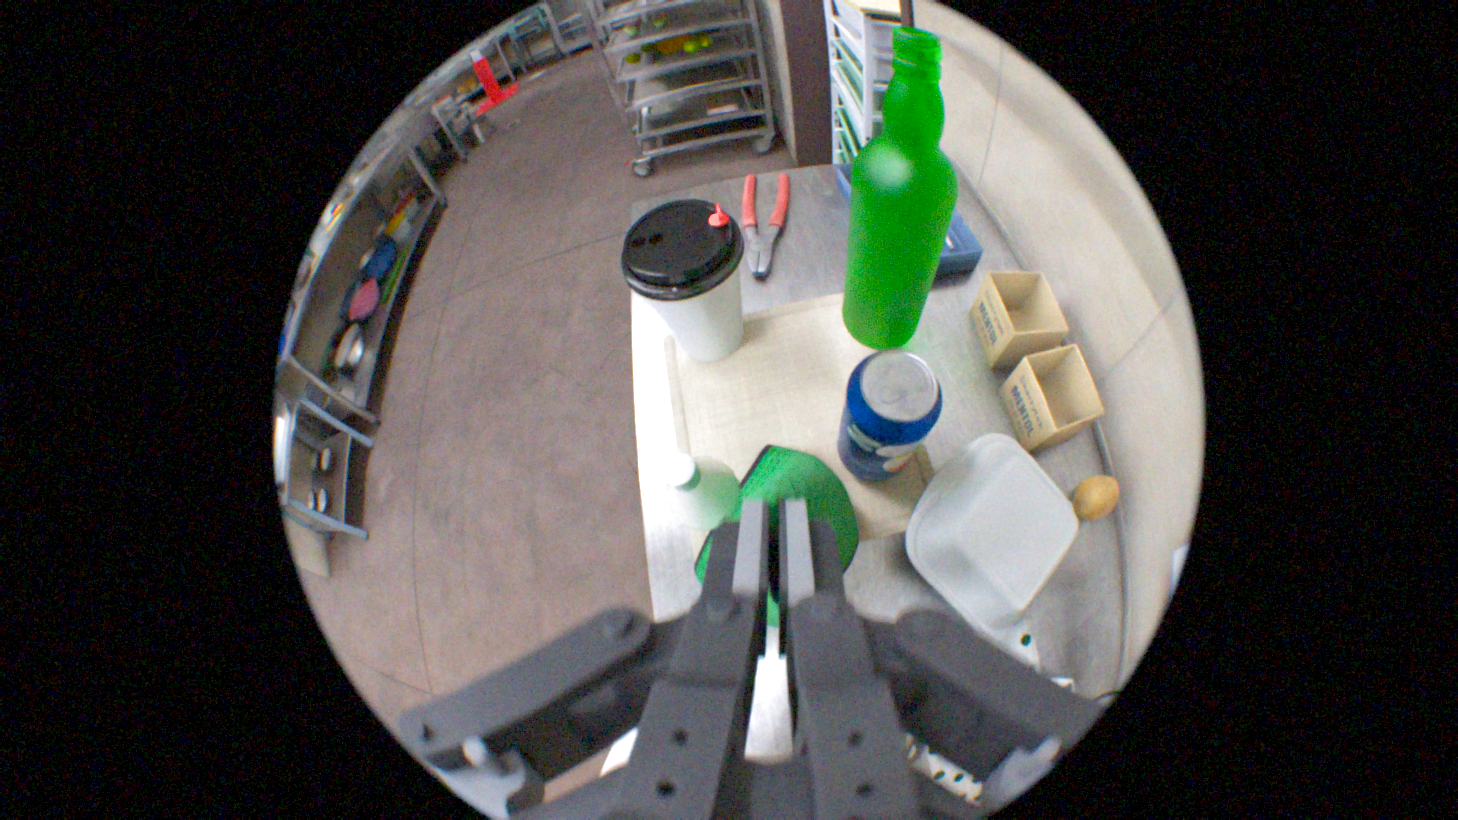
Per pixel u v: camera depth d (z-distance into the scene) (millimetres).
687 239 297
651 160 1875
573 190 1887
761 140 1691
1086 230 272
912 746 267
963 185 467
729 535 107
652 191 1770
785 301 430
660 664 70
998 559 254
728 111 1597
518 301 1649
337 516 1226
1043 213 334
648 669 69
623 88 2347
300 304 917
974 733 52
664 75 1578
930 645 64
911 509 340
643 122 1674
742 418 389
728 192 504
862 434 269
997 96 305
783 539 98
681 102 1654
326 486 1298
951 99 405
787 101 1435
